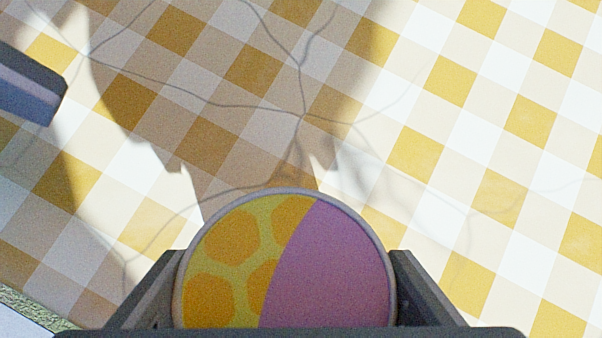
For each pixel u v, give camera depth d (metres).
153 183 0.189
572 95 0.215
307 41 0.213
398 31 0.218
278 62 0.209
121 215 0.185
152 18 0.211
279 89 0.205
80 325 0.174
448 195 0.197
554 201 0.200
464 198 0.197
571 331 0.185
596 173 0.205
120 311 0.095
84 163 0.189
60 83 0.093
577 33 0.225
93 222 0.183
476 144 0.205
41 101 0.091
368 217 0.192
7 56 0.086
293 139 0.199
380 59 0.213
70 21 0.207
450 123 0.207
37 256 0.178
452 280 0.187
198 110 0.200
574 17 0.228
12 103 0.096
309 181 0.194
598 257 0.194
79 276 0.177
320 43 0.213
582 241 0.195
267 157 0.196
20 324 0.847
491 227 0.194
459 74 0.214
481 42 0.220
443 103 0.209
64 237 0.181
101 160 0.190
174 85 0.202
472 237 0.192
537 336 0.183
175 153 0.193
